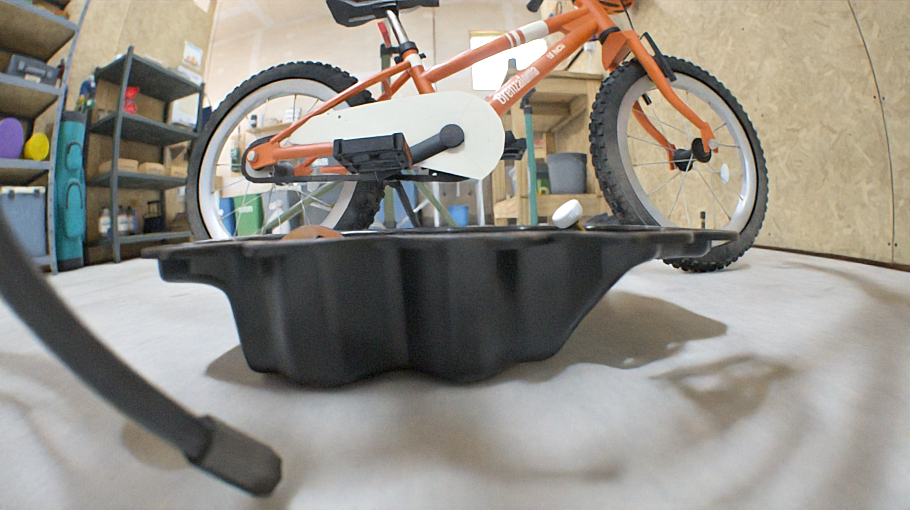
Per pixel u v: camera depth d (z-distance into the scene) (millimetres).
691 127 1017
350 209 492
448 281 183
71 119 959
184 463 105
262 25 3895
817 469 67
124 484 77
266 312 193
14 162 543
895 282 234
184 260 168
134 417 57
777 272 433
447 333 187
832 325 187
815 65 429
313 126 467
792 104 546
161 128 1733
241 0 3141
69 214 1021
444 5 4004
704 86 511
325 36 4001
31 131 779
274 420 156
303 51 4013
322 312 180
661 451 117
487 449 138
